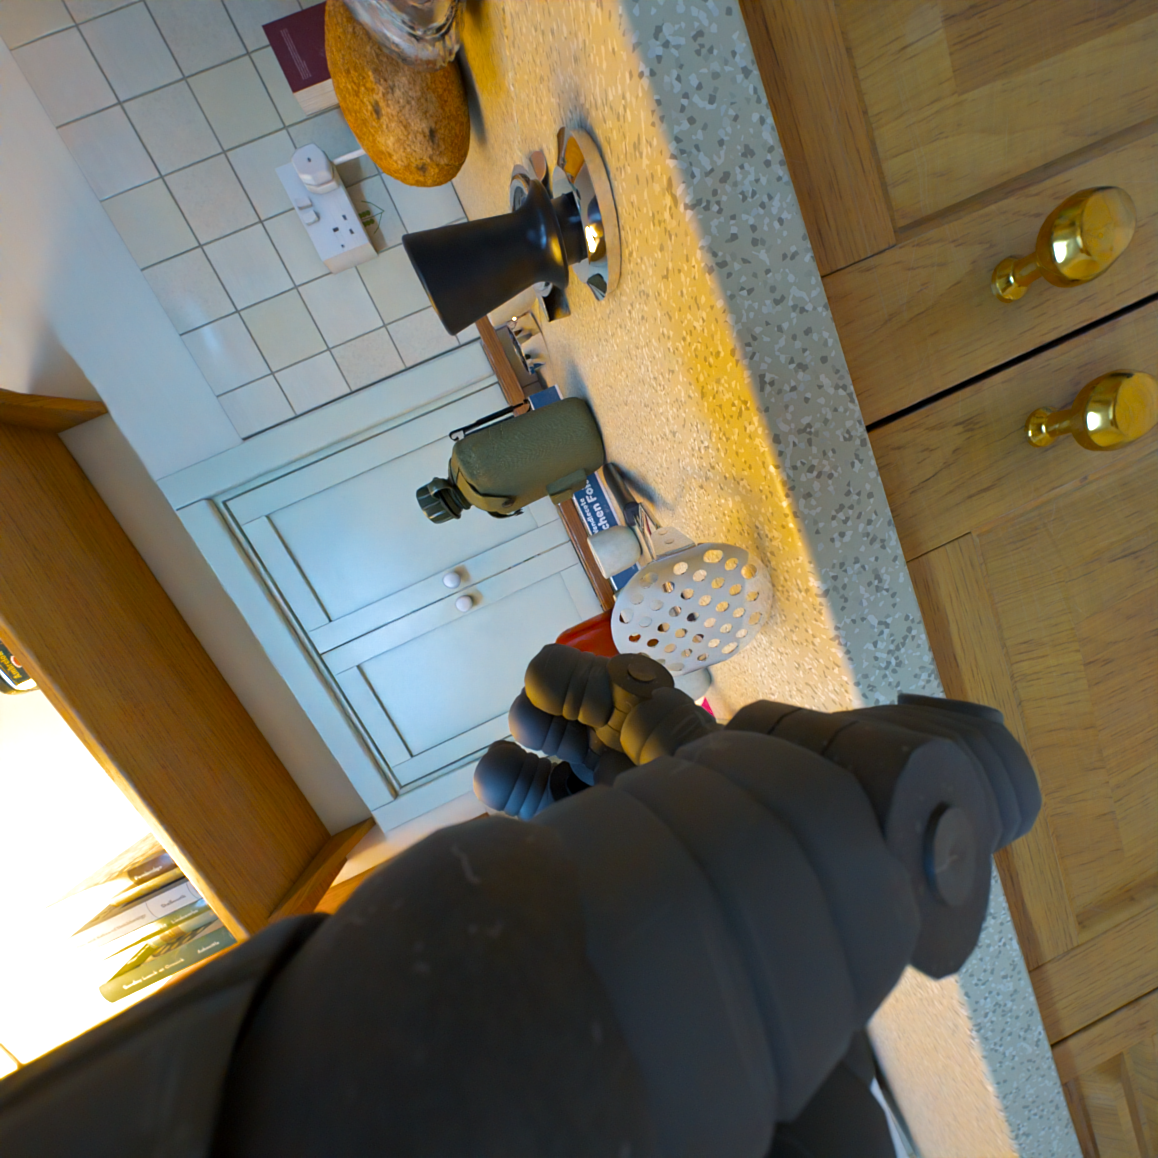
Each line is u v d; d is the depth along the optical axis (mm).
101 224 591
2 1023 750
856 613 139
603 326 230
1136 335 177
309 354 639
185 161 585
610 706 67
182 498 641
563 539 739
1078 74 161
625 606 163
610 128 132
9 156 567
